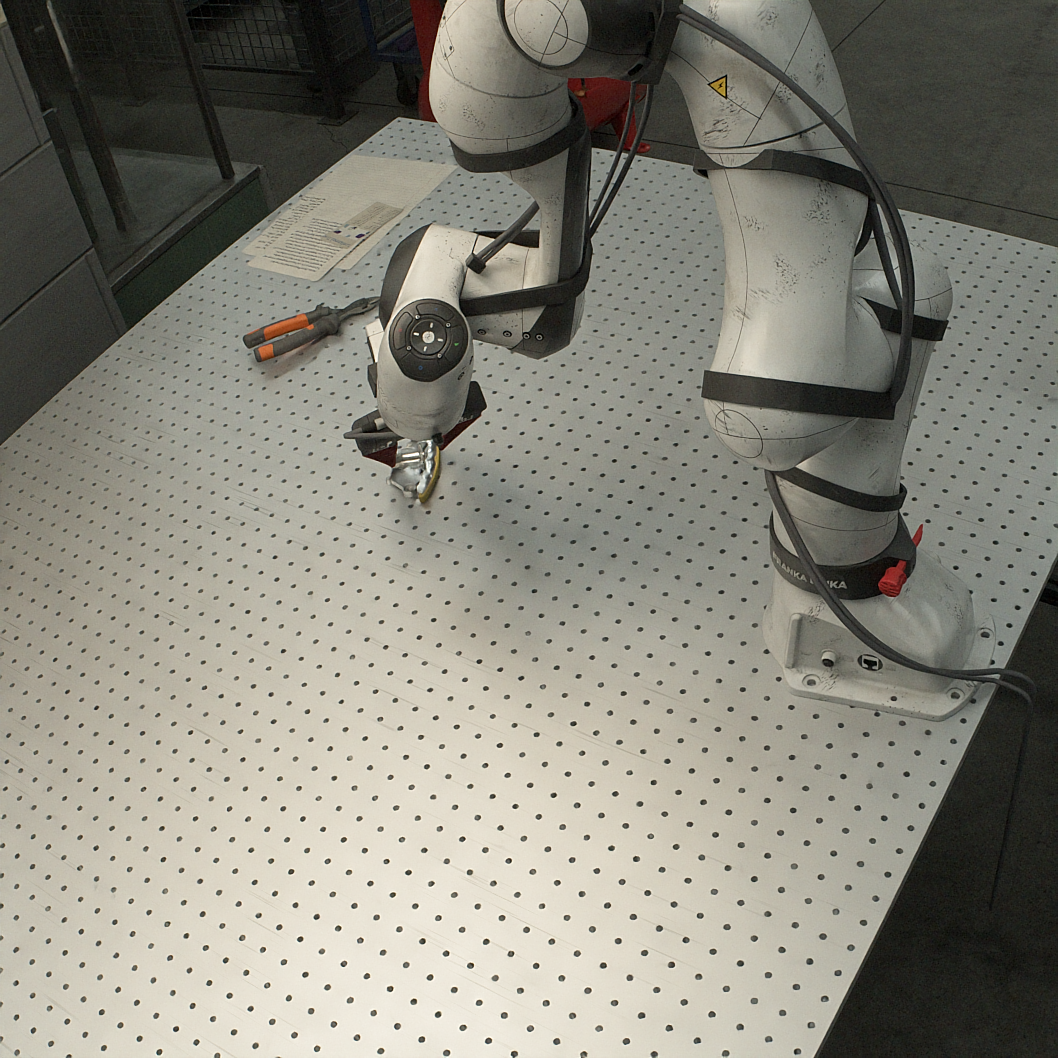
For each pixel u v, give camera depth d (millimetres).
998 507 1354
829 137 849
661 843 1106
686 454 1423
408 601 1297
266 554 1350
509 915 1064
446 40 892
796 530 1081
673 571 1310
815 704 1196
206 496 1417
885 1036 1837
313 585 1317
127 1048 982
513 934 1052
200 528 1383
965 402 1466
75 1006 1006
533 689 1218
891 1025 1848
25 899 1075
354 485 1415
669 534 1344
